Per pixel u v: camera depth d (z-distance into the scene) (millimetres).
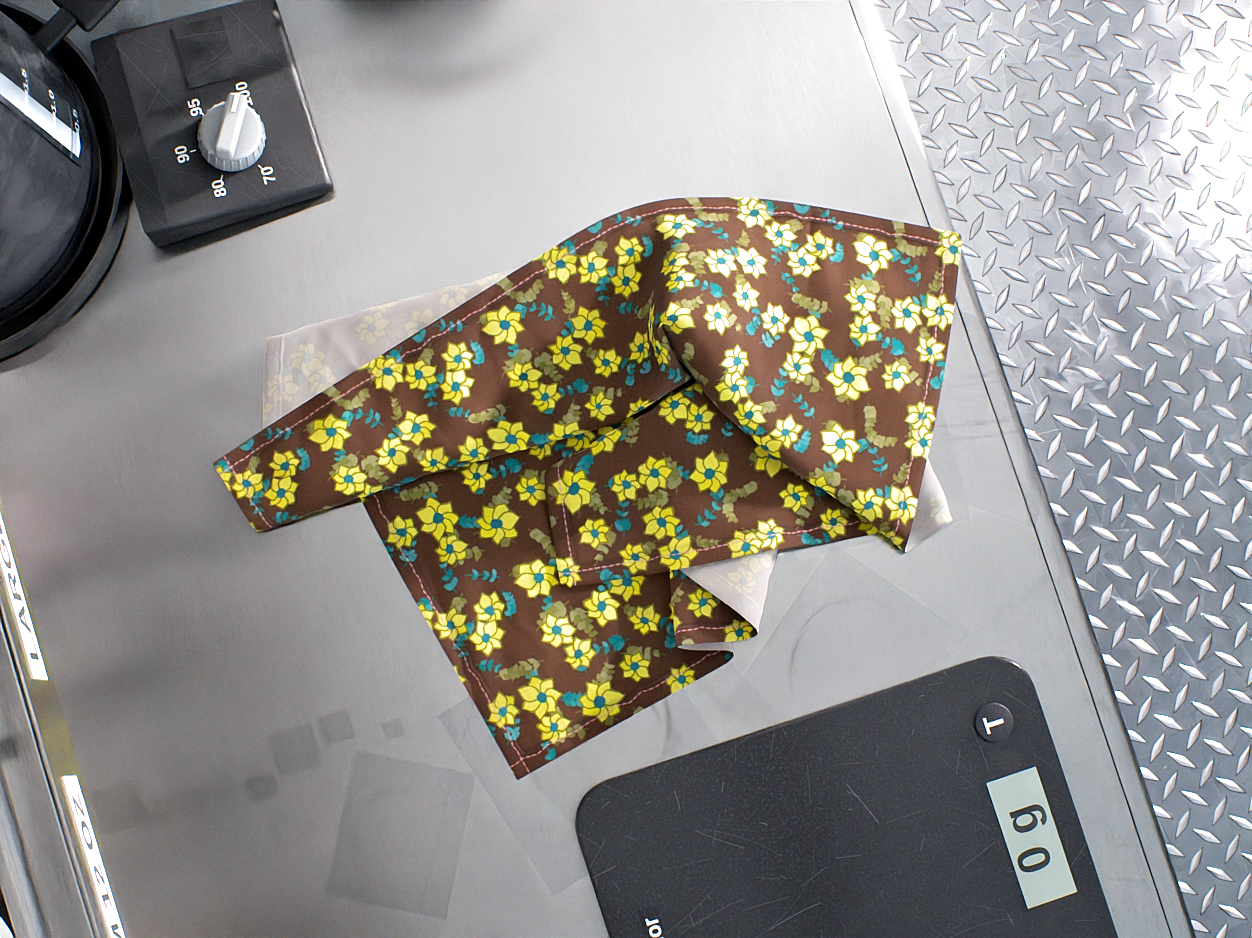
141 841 963
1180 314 1933
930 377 990
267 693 972
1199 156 1953
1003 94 1957
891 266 1000
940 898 948
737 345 965
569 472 979
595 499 980
